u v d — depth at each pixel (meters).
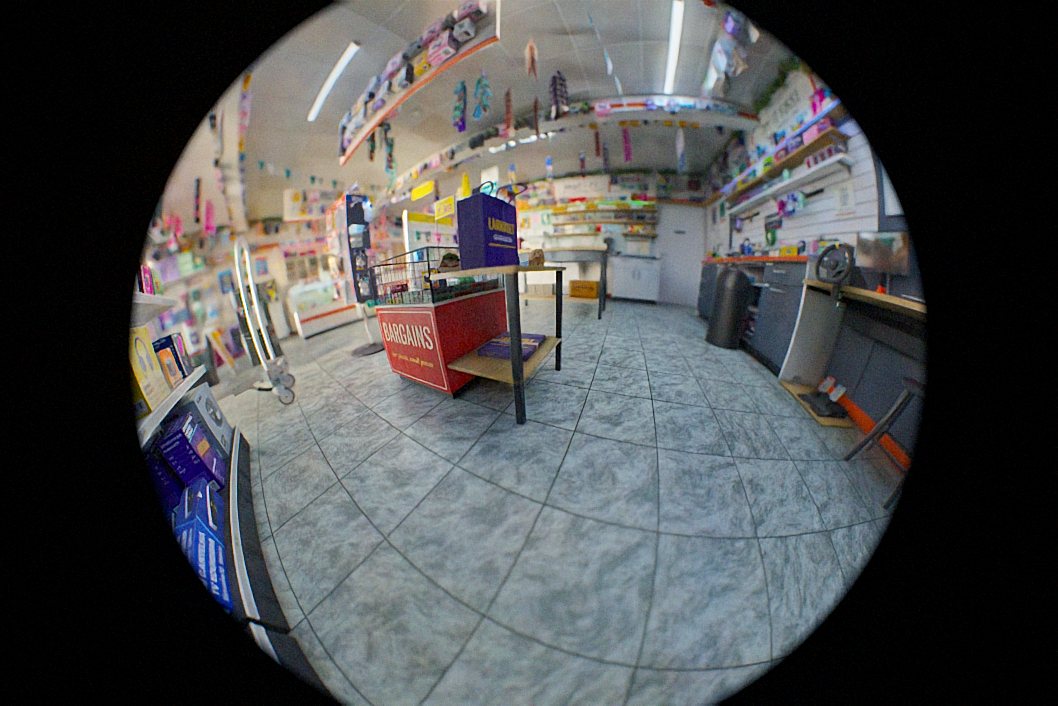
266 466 0.417
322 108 0.679
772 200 0.989
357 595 0.195
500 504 0.506
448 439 0.754
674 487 0.484
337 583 0.199
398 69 0.535
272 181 1.191
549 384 1.129
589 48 0.651
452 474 0.600
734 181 1.432
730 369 1.112
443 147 2.285
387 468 0.589
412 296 0.874
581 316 2.631
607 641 0.158
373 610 0.177
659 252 3.530
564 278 4.075
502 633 0.191
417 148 2.139
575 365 1.331
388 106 0.758
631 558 0.325
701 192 2.623
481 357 0.970
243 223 1.341
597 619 0.207
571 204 3.754
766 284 1.016
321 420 0.772
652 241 3.501
